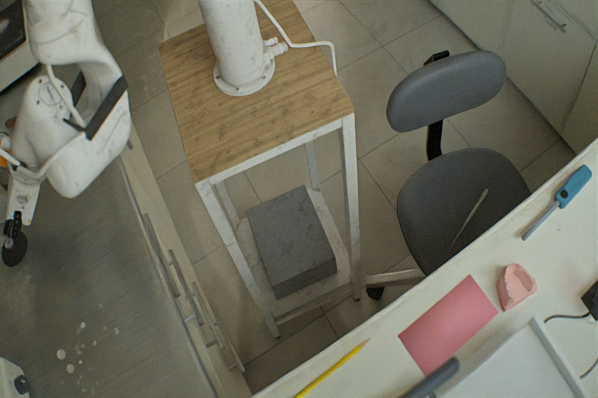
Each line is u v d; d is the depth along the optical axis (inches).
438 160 51.41
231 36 33.26
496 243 30.59
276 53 37.38
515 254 30.04
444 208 48.47
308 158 61.06
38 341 29.05
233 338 64.61
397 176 72.98
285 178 75.23
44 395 27.23
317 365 28.57
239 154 34.68
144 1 101.76
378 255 67.60
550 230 30.41
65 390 27.31
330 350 28.90
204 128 36.20
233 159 34.56
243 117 36.19
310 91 36.55
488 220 47.17
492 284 29.36
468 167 50.36
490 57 43.21
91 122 23.00
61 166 22.37
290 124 35.33
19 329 29.60
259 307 54.19
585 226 30.11
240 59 35.09
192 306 38.11
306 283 59.71
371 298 64.69
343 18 90.25
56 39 19.31
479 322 28.32
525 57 70.12
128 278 30.51
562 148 71.54
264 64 37.34
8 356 28.71
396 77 81.90
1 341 29.29
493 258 30.15
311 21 90.85
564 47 60.79
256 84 37.03
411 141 75.54
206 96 37.68
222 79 37.75
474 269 30.00
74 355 28.37
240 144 35.07
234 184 75.88
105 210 33.20
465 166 50.47
